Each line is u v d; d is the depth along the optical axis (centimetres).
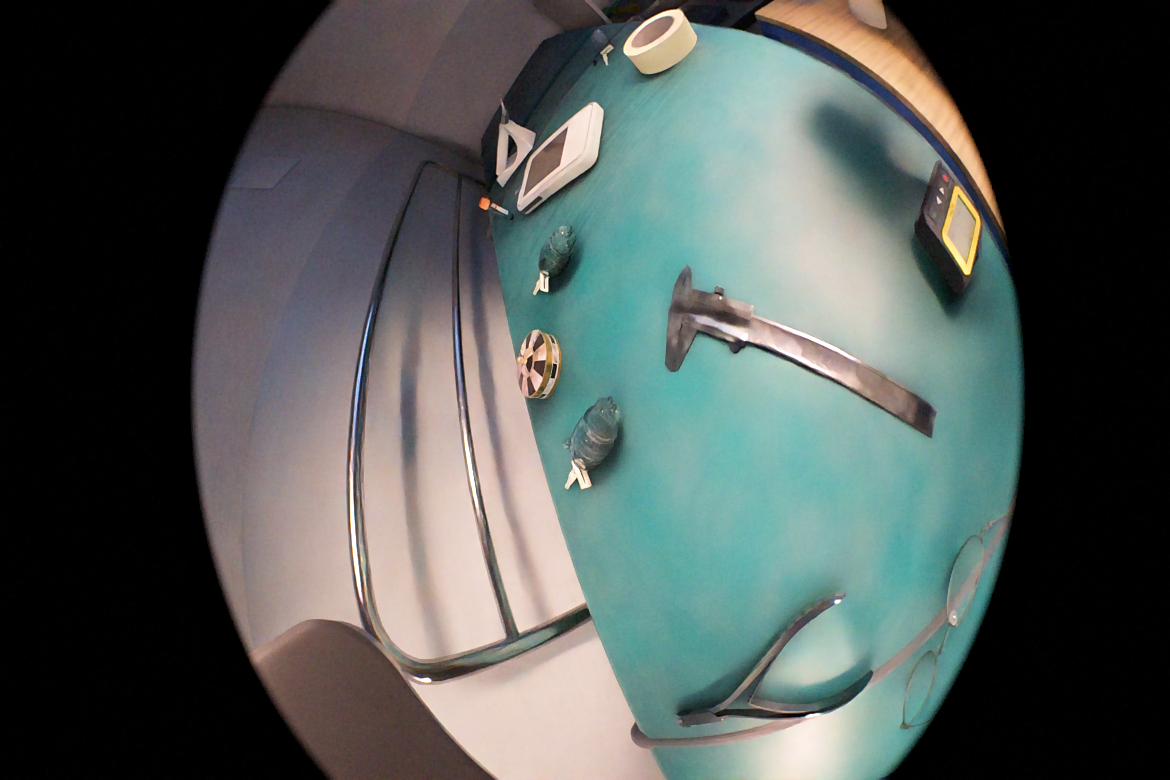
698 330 21.1
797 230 15.5
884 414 10.8
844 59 13.2
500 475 45.1
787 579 14.2
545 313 36.0
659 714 18.5
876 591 9.0
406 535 27.8
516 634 23.4
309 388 22.9
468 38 65.0
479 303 64.6
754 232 18.0
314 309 27.0
